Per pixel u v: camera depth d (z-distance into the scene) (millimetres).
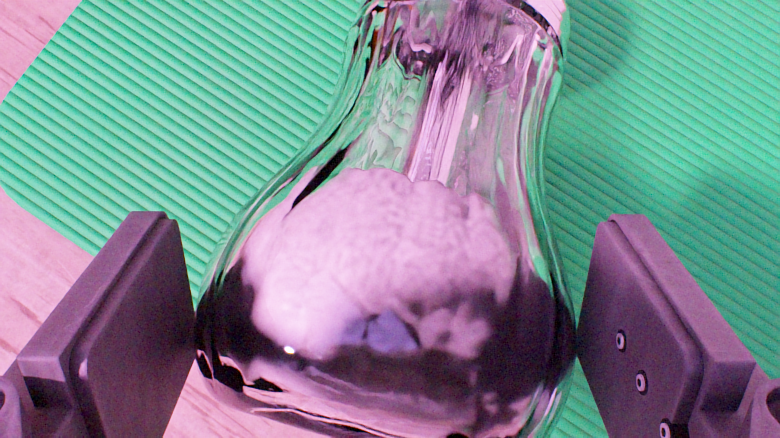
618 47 176
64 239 168
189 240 164
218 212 166
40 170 166
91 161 167
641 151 171
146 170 167
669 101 174
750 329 165
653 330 85
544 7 128
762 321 165
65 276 166
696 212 169
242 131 169
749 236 169
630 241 98
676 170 171
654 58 176
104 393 80
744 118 174
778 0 179
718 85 175
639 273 91
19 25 176
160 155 168
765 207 170
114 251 93
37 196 165
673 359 79
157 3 174
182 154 168
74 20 173
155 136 168
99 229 164
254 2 175
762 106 174
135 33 173
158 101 170
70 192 166
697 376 76
